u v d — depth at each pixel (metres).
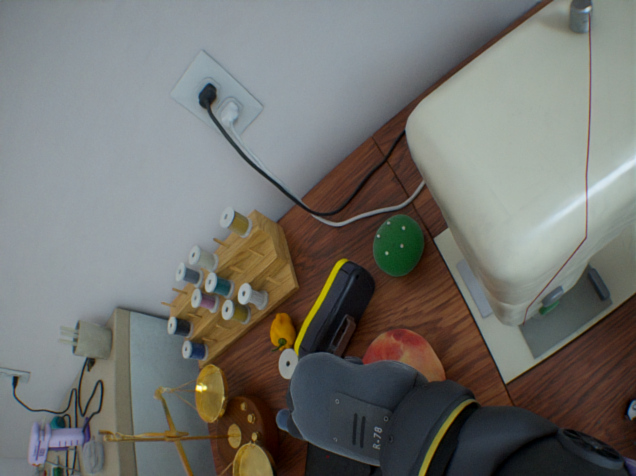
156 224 0.472
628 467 0.084
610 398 0.231
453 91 0.151
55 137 0.291
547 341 0.278
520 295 0.153
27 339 0.521
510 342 0.299
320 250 0.478
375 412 0.160
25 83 0.229
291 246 0.516
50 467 0.772
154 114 0.338
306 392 0.184
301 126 0.443
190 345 0.534
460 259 0.351
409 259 0.357
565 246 0.119
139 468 0.446
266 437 0.420
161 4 0.247
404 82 0.437
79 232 0.410
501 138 0.131
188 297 0.540
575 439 0.097
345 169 0.489
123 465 0.424
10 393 0.636
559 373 0.265
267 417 0.442
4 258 0.365
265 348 0.497
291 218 0.532
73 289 0.488
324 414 0.179
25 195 0.319
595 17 0.110
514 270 0.127
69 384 0.725
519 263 0.125
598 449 0.091
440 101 0.154
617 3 0.104
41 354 0.579
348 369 0.178
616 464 0.082
